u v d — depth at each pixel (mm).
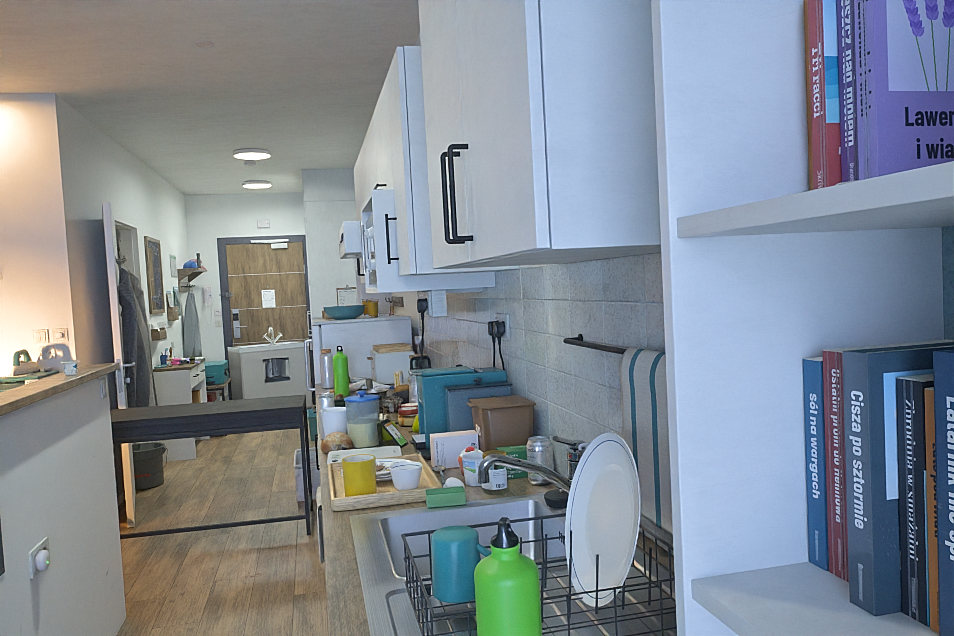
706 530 668
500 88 1045
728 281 664
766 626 571
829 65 622
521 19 929
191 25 3371
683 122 649
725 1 654
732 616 601
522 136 956
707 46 651
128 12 3181
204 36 3521
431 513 1645
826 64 622
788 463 685
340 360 3540
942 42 587
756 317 672
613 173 944
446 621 1117
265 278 9012
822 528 668
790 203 496
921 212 482
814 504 676
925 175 387
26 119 4296
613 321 1504
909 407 559
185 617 3237
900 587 581
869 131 584
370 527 1560
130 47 3618
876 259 698
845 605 599
